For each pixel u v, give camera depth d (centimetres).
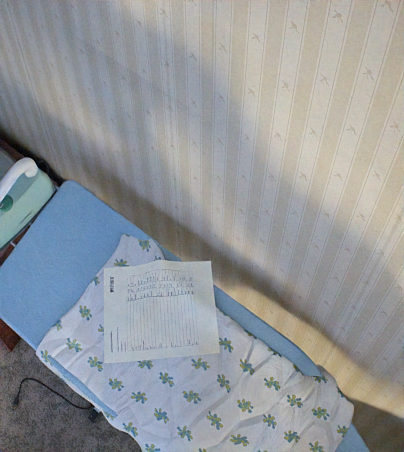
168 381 146.9
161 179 163.0
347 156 107.0
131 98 142.4
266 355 148.8
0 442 225.8
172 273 156.1
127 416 143.4
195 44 112.3
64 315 153.3
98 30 130.0
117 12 120.5
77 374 147.5
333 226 125.8
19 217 160.7
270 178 128.6
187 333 151.3
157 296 153.8
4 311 153.9
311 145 111.7
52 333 151.5
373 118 95.8
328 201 120.7
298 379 145.7
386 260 121.5
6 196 159.2
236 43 104.7
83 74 149.0
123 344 150.0
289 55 98.3
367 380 168.8
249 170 131.7
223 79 114.6
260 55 103.0
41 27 145.3
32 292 155.8
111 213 164.0
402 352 143.9
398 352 145.2
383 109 92.9
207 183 148.1
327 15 86.7
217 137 130.6
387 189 105.9
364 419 191.8
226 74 112.9
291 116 109.5
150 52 123.6
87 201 165.5
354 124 99.9
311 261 142.1
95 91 151.4
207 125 129.8
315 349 176.9
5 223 158.5
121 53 130.9
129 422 142.8
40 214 164.4
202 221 165.0
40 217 163.9
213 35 107.1
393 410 171.9
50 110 178.5
